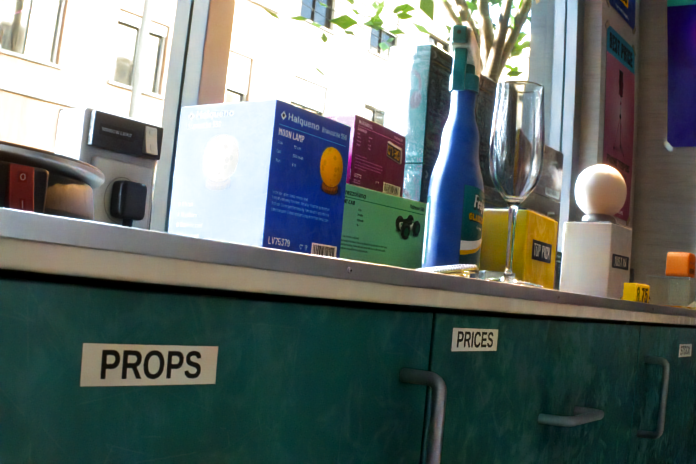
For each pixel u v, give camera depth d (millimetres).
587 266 2017
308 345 576
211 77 1331
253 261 509
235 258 496
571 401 982
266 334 541
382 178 1399
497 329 808
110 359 439
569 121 2586
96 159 899
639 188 2904
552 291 882
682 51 2846
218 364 506
